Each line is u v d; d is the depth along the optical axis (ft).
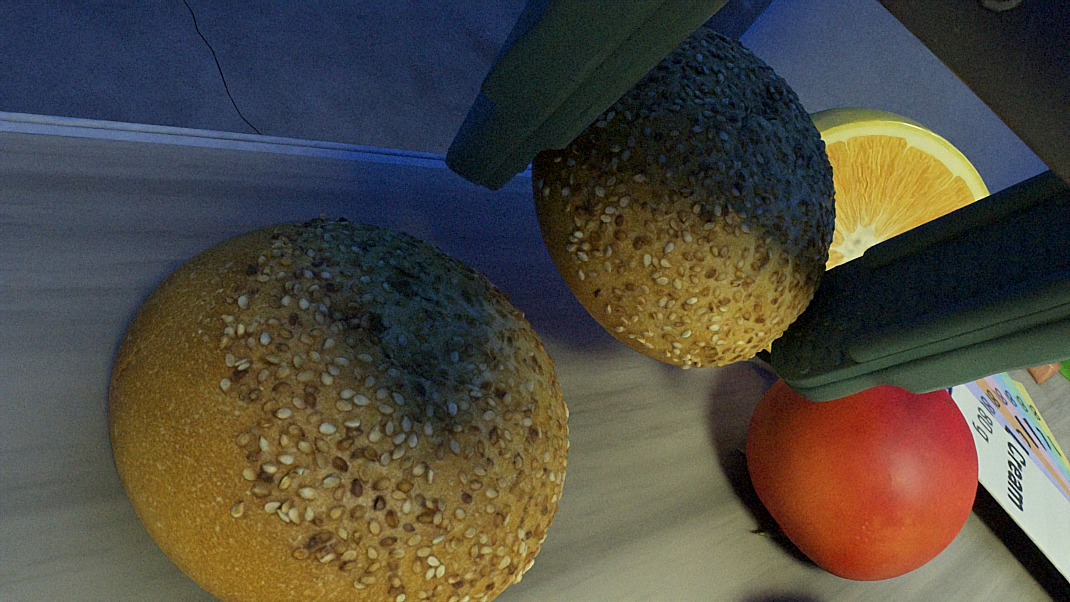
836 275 0.524
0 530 0.307
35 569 0.307
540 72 0.343
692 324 0.452
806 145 0.485
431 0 7.458
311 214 0.535
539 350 0.419
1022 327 0.376
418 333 0.358
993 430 0.900
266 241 0.374
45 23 4.389
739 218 0.435
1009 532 0.865
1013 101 0.234
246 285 0.343
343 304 0.351
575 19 0.311
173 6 5.178
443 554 0.329
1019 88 0.229
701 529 0.564
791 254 0.456
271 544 0.300
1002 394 1.048
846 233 0.687
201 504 0.299
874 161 0.659
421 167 0.641
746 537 0.587
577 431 0.554
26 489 0.324
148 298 0.361
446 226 0.612
